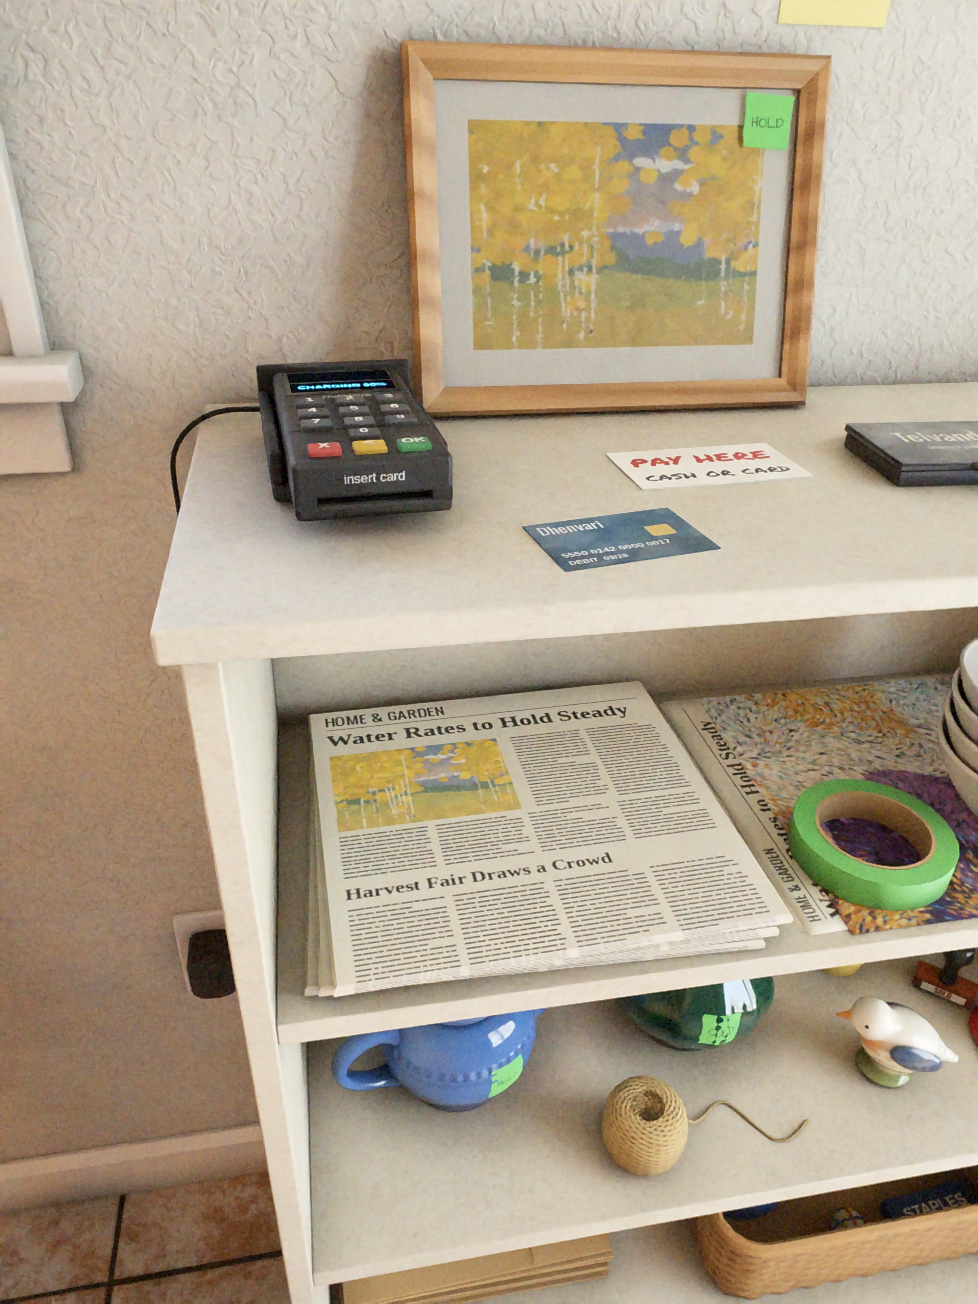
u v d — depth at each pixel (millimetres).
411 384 692
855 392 721
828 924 625
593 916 595
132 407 665
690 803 690
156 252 617
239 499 512
